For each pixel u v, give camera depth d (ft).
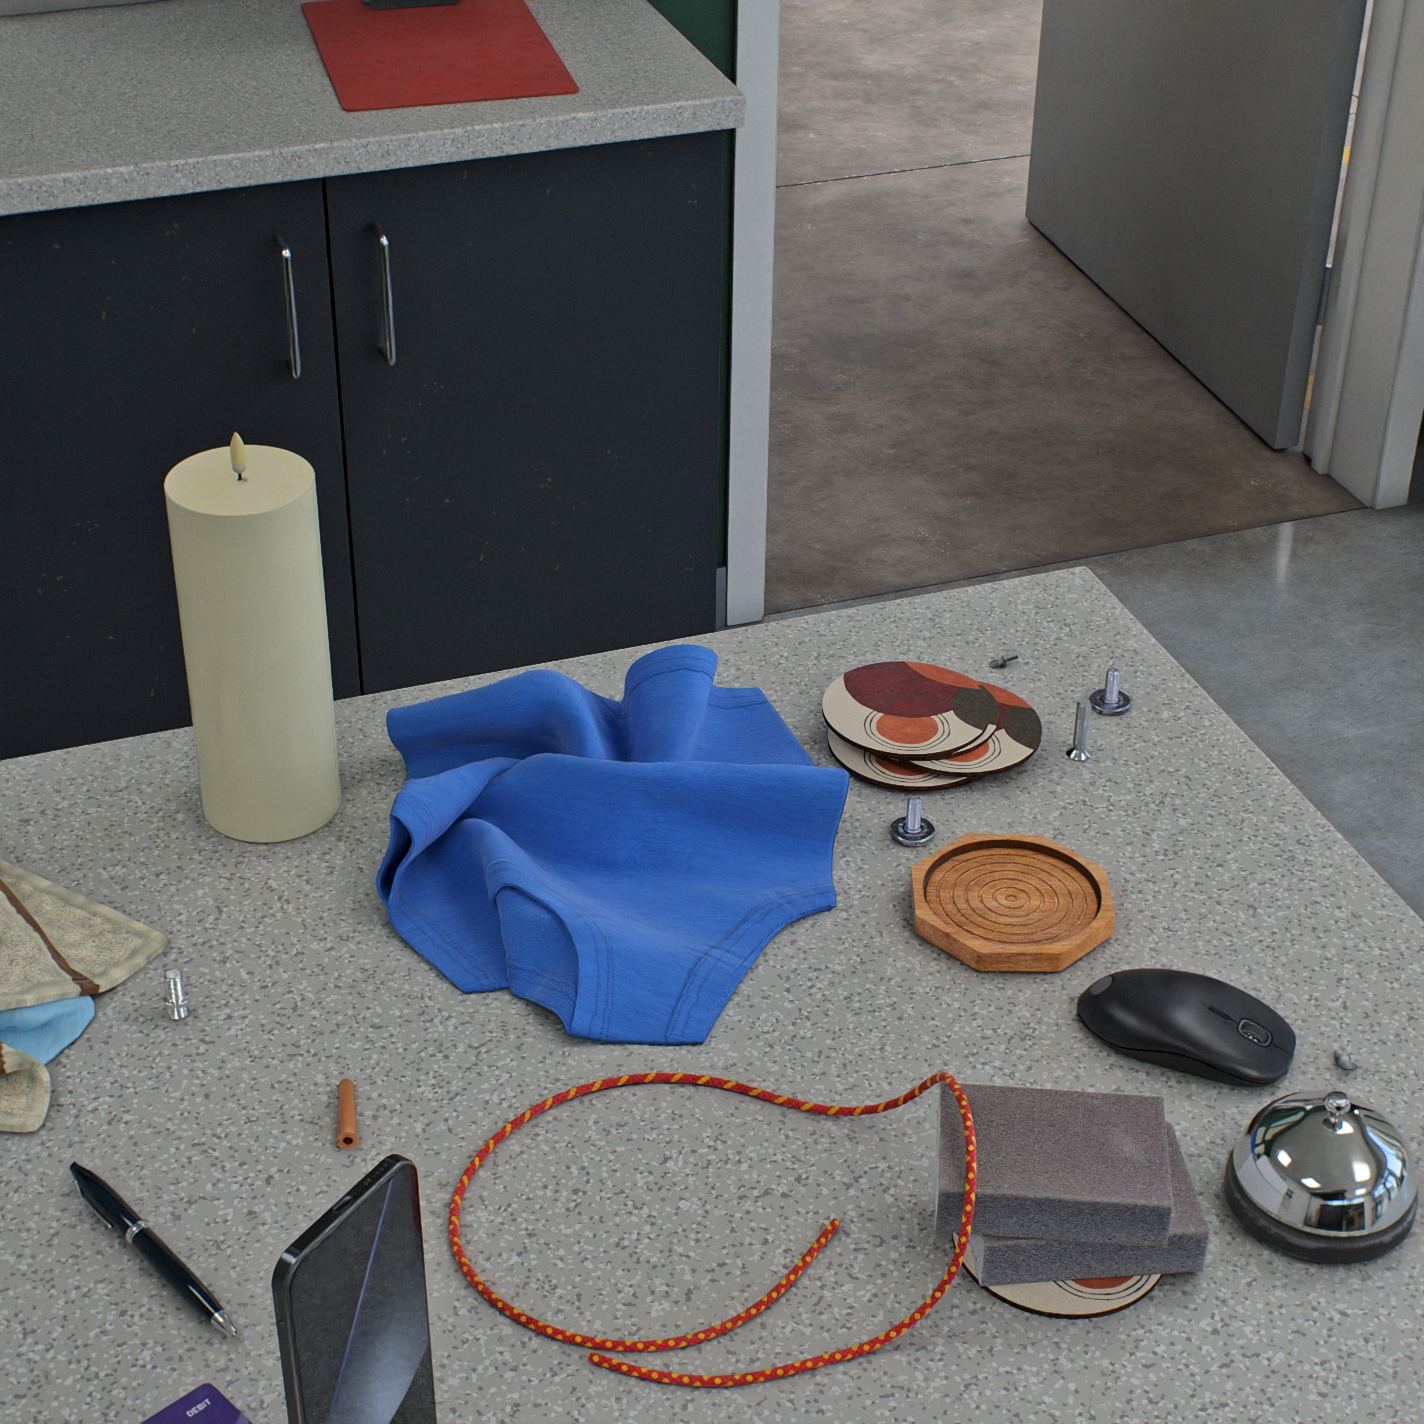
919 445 12.511
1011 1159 3.616
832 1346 3.564
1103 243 13.893
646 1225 3.754
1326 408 12.151
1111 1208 3.557
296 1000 4.166
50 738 8.603
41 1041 4.062
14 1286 3.640
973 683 4.846
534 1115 3.938
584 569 8.975
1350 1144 3.686
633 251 8.383
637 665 4.760
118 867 4.457
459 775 4.438
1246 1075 3.987
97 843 4.514
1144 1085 4.020
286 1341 3.024
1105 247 13.878
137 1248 3.674
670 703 4.654
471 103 8.026
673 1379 3.496
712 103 8.092
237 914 4.352
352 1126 3.885
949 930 4.263
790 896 4.383
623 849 4.428
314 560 4.303
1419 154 11.151
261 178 7.717
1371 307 11.712
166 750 4.756
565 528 8.859
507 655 9.056
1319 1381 3.522
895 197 15.113
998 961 4.226
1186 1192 3.687
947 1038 4.107
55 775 4.685
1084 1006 4.121
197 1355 3.537
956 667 5.026
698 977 4.170
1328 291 12.024
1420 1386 3.517
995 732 4.752
